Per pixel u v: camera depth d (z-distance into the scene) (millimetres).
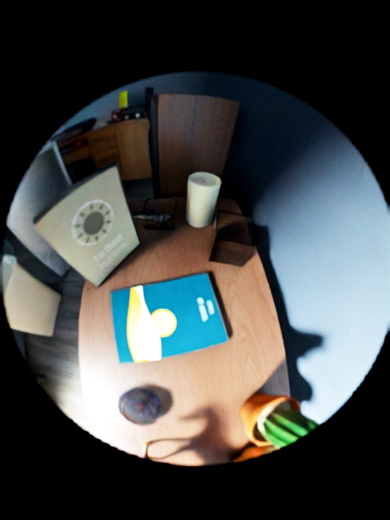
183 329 225
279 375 206
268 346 234
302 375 276
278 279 427
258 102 290
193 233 340
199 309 244
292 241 352
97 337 208
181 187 477
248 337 241
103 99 569
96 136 757
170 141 316
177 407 170
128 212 225
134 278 272
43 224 101
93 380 167
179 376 199
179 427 149
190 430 147
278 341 240
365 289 147
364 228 141
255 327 251
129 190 1374
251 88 270
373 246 127
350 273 183
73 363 579
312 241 281
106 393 161
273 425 93
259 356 225
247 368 213
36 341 551
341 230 196
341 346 182
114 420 134
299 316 329
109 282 261
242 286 289
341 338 187
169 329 223
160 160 364
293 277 358
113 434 114
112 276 268
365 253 146
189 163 399
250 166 497
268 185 415
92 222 170
